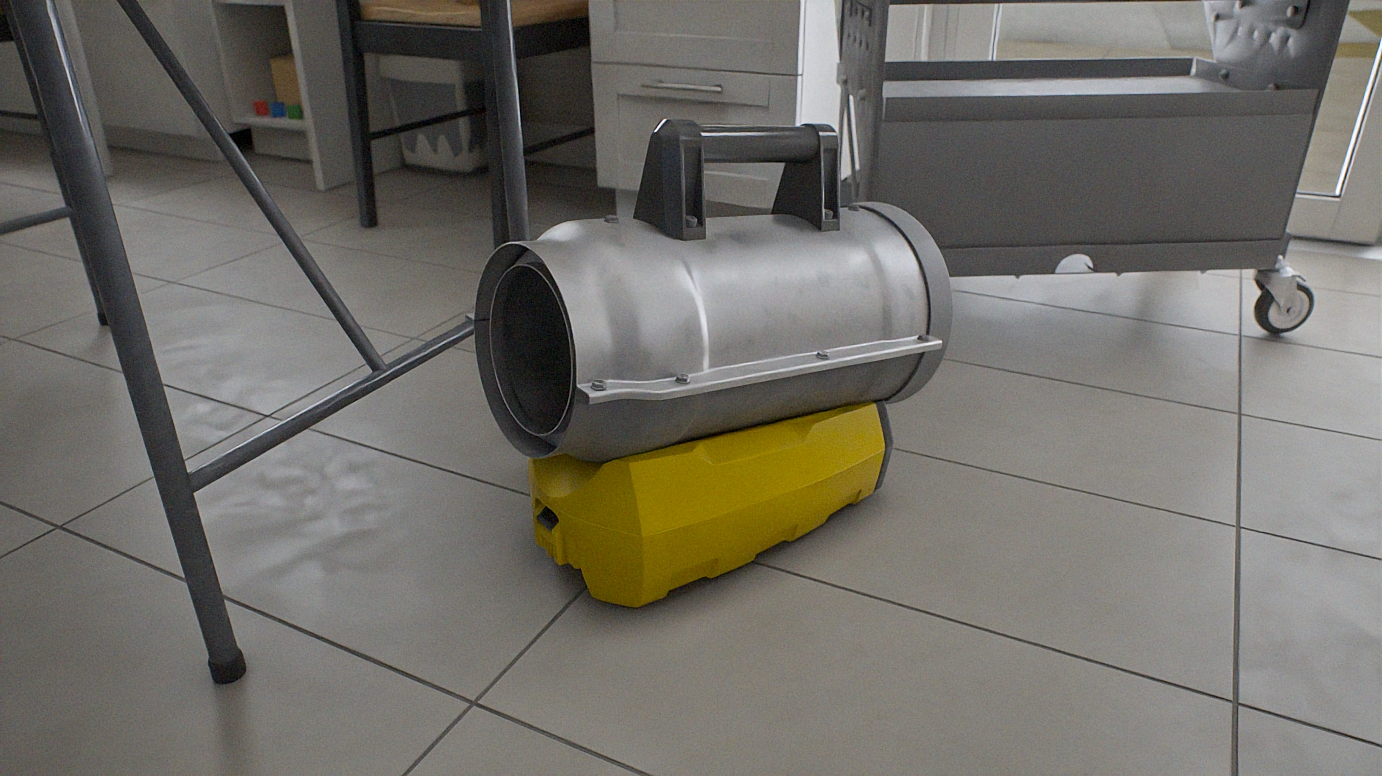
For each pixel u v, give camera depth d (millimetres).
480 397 1406
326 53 2367
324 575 1033
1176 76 1705
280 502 1161
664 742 823
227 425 1335
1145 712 847
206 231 2144
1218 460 1229
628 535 908
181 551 824
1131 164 1427
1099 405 1367
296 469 1229
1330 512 1122
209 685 886
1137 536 1083
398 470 1225
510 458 1250
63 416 1362
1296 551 1055
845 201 1833
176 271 1908
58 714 855
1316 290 1760
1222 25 1623
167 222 2208
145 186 2499
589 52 2494
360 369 1494
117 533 1104
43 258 1985
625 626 957
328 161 2440
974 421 1328
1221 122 1407
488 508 1147
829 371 986
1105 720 840
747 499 966
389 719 848
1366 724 833
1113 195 1447
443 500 1163
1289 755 803
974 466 1224
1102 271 1494
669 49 1858
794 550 1067
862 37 1460
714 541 963
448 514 1136
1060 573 1025
